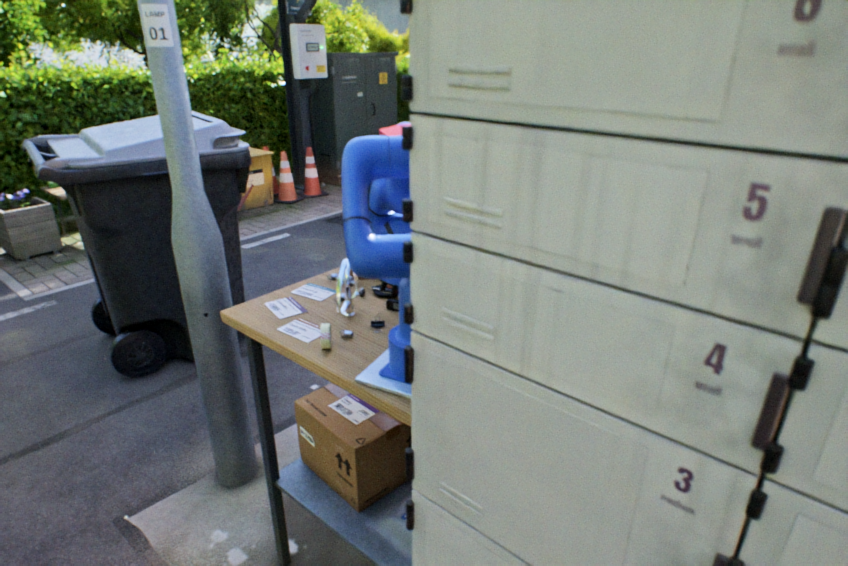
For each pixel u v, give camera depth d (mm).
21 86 4595
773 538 525
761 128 427
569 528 690
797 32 394
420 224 696
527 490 718
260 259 4190
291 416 2439
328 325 1192
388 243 984
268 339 1256
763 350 476
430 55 605
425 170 663
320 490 1575
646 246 514
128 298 2527
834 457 467
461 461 788
